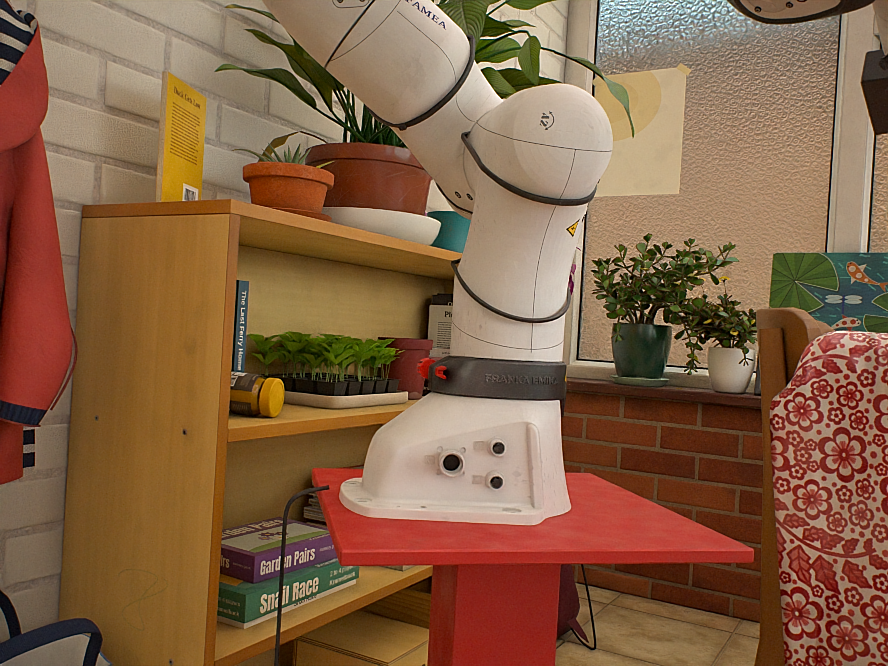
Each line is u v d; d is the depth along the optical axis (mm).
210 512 1006
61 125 1115
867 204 2212
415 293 1918
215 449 1004
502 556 614
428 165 793
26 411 928
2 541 1075
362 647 1463
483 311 740
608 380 2551
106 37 1169
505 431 721
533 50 1309
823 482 791
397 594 1657
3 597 1047
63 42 1114
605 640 1986
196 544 1016
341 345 1342
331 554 1317
